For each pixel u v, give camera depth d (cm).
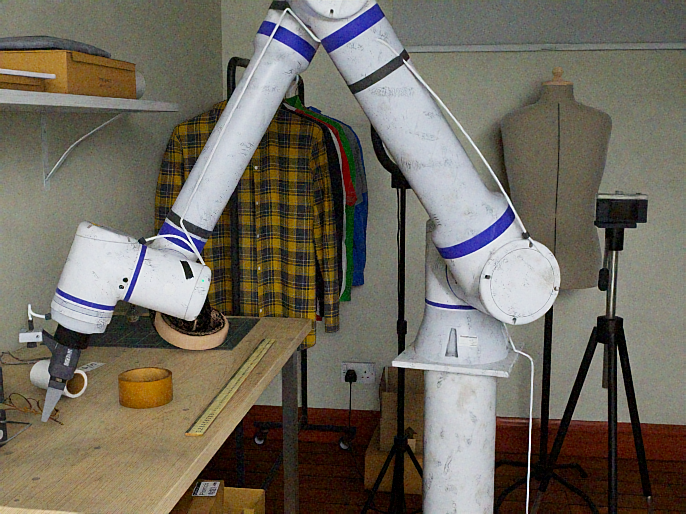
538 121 276.7
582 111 275.7
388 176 336.7
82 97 152.8
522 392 342.7
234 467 330.6
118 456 124.0
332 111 335.9
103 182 231.0
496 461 335.9
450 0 320.4
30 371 167.3
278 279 254.5
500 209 146.0
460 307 167.5
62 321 133.4
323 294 268.2
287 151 244.3
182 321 184.2
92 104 157.0
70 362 134.1
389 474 306.6
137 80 191.4
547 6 315.4
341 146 278.4
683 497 302.2
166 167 251.5
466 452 172.5
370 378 348.1
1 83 130.5
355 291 346.5
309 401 357.4
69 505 107.8
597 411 339.3
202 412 141.7
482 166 330.4
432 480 176.7
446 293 168.1
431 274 170.6
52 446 127.8
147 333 197.0
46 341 135.8
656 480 316.8
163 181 252.2
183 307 137.9
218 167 148.7
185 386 157.5
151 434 132.9
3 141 180.6
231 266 238.5
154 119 267.5
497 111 326.2
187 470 119.2
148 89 261.9
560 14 315.2
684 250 323.9
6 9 180.4
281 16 143.0
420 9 322.6
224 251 255.2
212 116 246.9
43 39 155.1
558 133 274.3
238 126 148.5
